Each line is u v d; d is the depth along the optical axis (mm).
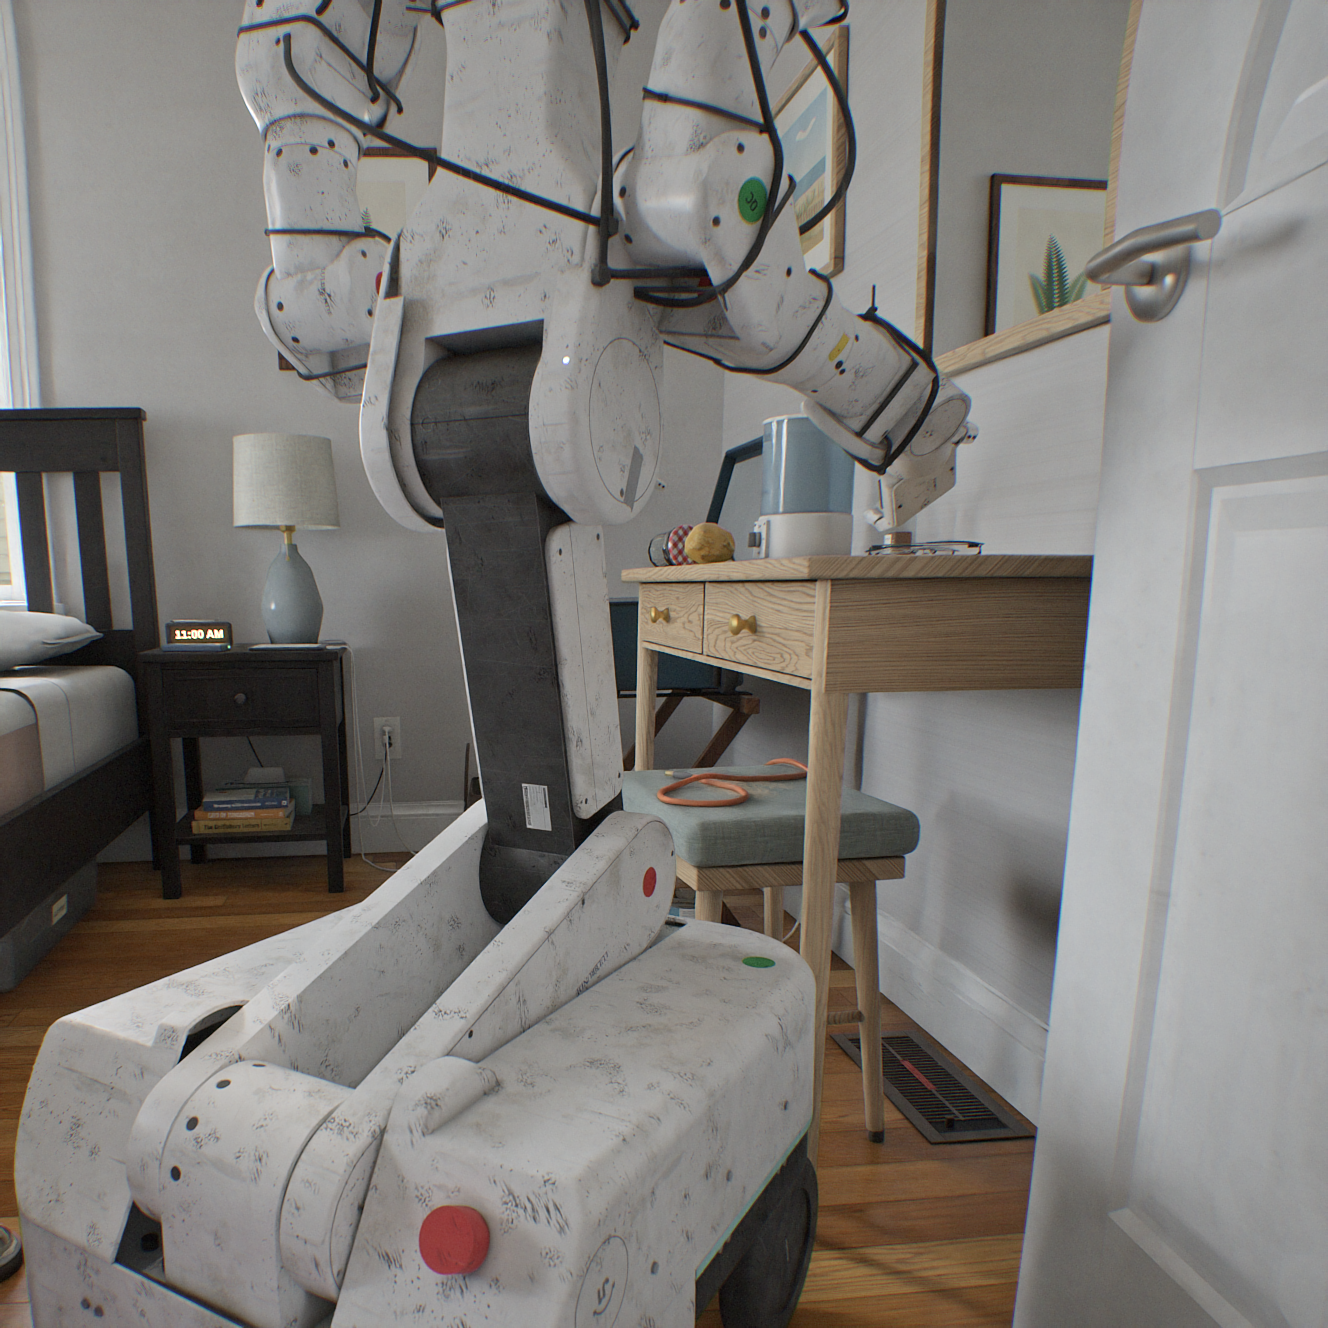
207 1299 742
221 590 2759
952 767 1666
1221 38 681
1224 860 697
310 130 958
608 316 821
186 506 2708
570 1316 611
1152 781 768
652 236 793
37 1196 832
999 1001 1537
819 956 1133
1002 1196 1277
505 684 962
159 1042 822
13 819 1727
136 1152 765
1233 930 689
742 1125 827
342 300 984
